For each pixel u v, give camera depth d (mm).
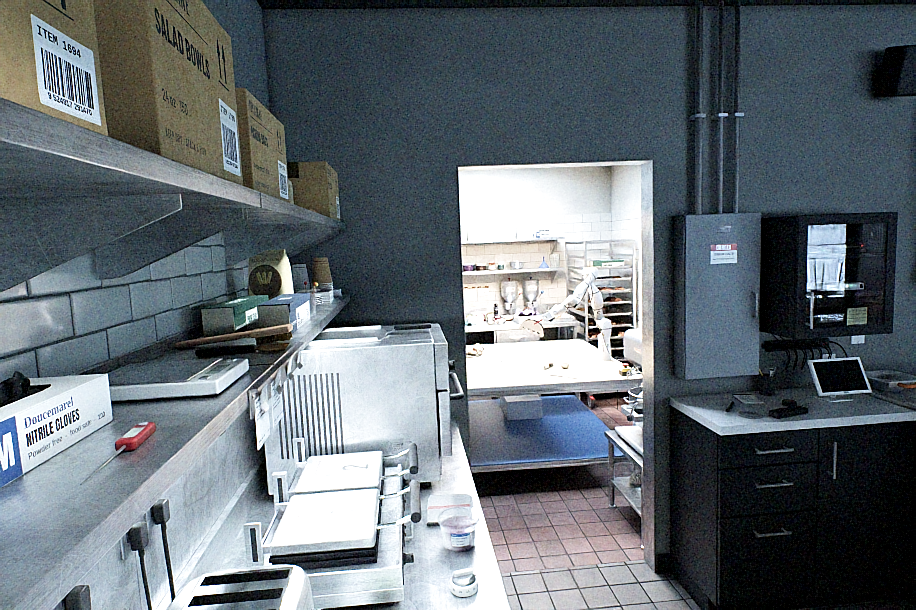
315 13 2432
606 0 2475
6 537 441
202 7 810
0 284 726
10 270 725
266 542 1394
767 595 2427
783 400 2568
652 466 2810
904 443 2411
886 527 2446
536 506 3622
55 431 622
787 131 2681
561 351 4750
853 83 2686
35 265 727
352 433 1837
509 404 4642
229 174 902
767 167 2690
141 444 645
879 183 2751
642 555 3017
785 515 2395
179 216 1009
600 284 6253
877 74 2692
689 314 2617
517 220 6093
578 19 2537
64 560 409
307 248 2513
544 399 5213
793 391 2766
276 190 1265
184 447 634
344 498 1465
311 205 2118
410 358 1828
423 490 1885
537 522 3417
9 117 376
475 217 6048
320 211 2124
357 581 1257
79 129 458
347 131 2496
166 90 653
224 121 886
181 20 716
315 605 1254
